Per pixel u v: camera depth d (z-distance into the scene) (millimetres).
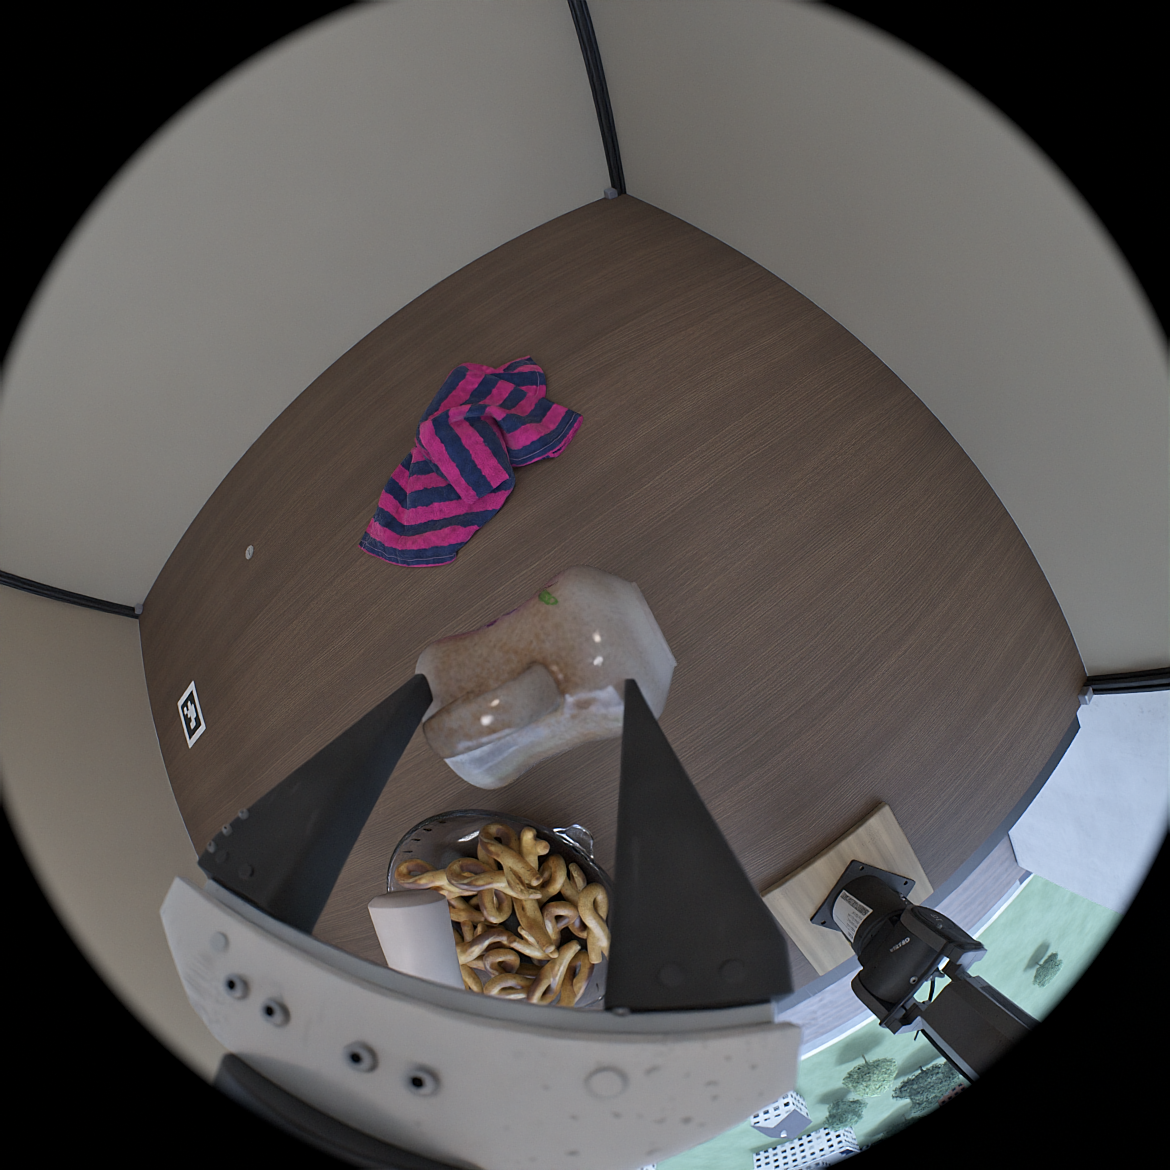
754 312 454
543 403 458
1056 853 544
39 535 271
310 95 162
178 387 392
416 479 452
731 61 179
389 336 566
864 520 379
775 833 335
